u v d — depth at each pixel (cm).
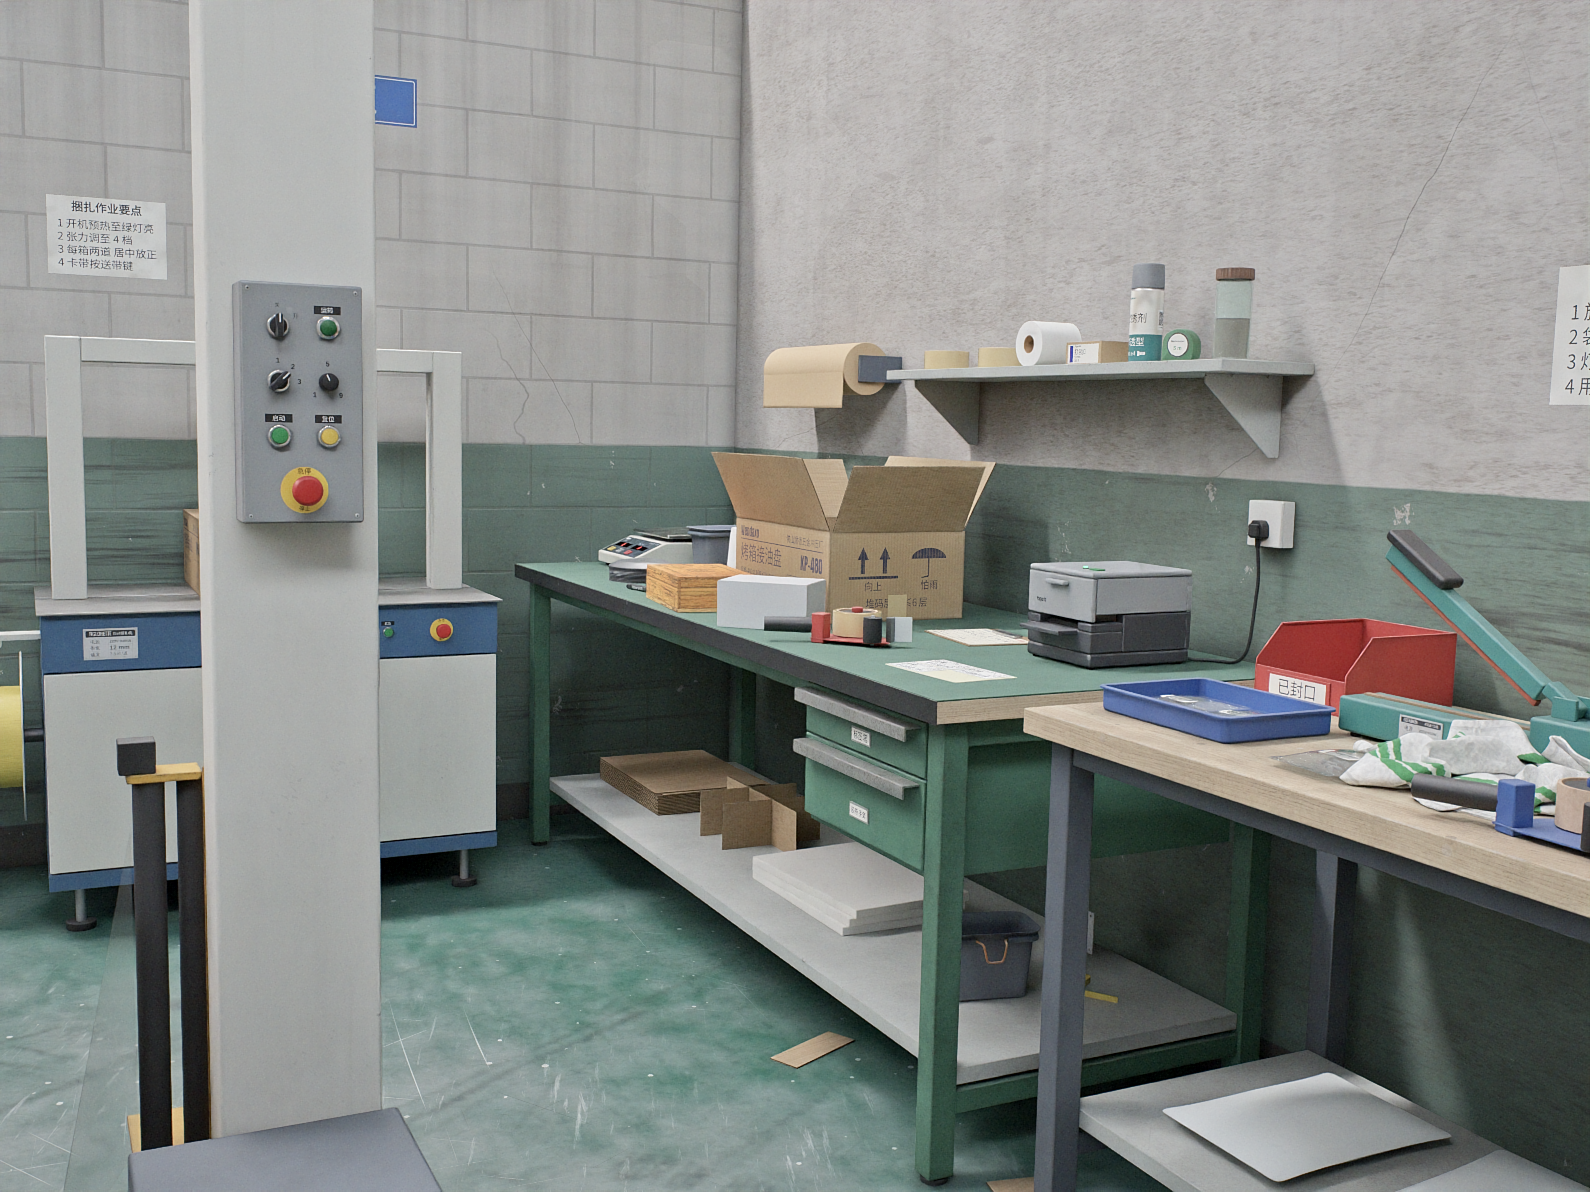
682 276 503.9
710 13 498.3
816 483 398.4
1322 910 273.3
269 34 201.7
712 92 501.6
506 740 494.6
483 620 415.3
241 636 208.4
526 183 477.9
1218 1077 264.2
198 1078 230.1
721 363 513.3
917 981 306.3
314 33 204.2
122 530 437.7
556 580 427.7
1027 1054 272.1
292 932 215.7
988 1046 275.1
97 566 435.9
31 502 426.7
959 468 342.3
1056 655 293.6
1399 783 193.3
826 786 293.9
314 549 211.4
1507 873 166.2
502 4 468.7
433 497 431.4
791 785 419.4
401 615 405.4
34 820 435.8
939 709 251.1
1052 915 246.8
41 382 424.5
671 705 518.8
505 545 487.5
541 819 467.9
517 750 496.6
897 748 269.4
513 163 475.4
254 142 202.4
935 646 311.3
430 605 408.5
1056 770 244.7
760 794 407.4
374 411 213.0
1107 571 286.6
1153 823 284.6
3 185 415.3
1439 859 174.2
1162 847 286.2
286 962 215.8
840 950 323.2
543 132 478.5
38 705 433.0
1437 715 215.3
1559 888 160.6
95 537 434.8
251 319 197.5
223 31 199.3
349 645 214.9
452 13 462.5
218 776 209.1
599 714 507.7
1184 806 287.5
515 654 492.8
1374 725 224.3
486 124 470.5
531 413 486.5
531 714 465.5
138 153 429.0
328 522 205.1
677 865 381.8
